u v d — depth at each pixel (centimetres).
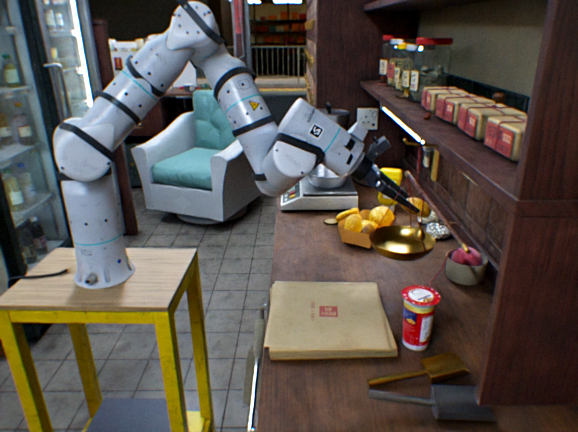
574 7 47.0
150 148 346.3
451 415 69.5
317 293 102.1
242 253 312.6
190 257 135.0
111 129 103.3
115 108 102.7
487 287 108.1
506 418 71.8
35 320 113.7
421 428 70.1
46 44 230.3
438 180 154.5
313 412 73.1
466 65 128.7
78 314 112.7
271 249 318.0
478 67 120.3
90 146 101.7
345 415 72.5
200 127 385.2
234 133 110.4
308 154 100.3
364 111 187.5
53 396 191.3
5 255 204.6
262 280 278.8
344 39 180.2
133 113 104.6
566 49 48.5
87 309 111.8
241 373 203.4
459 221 132.5
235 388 194.9
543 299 60.6
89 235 115.0
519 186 54.9
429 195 159.2
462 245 63.2
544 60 49.2
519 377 65.6
